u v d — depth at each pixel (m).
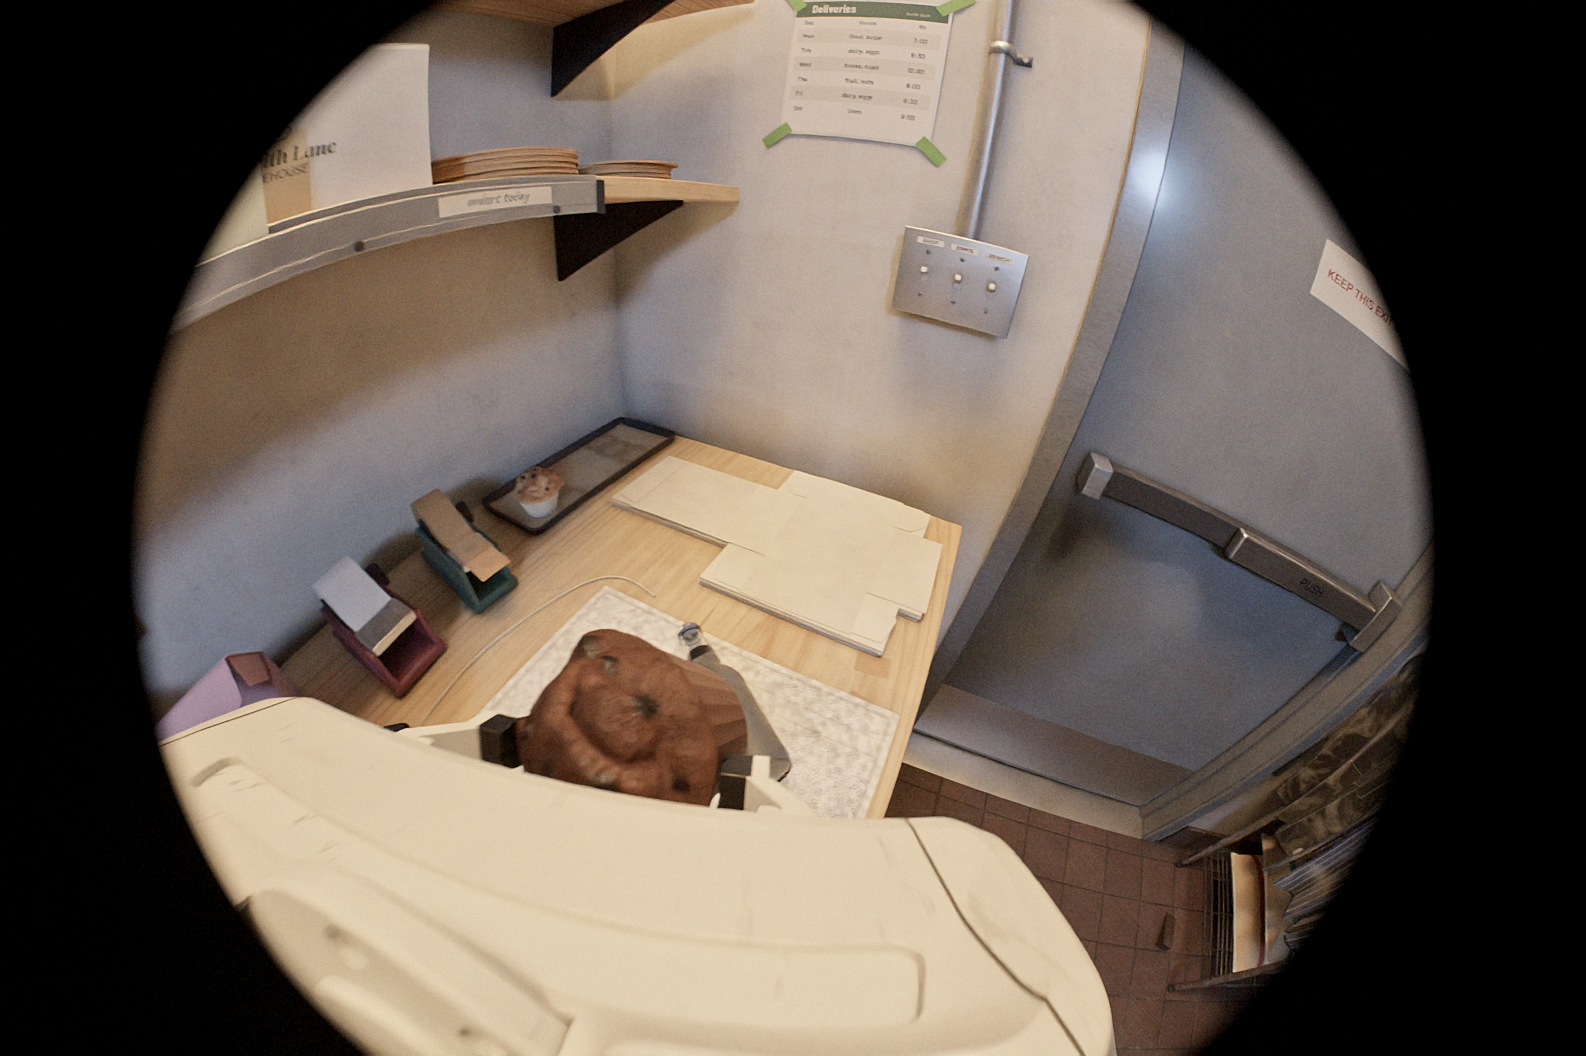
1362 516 0.427
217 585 0.283
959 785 1.243
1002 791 1.221
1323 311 0.333
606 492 0.706
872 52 0.376
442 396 0.539
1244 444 0.525
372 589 0.385
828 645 0.517
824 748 0.415
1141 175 0.335
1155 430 0.602
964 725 1.254
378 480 0.484
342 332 0.360
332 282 0.319
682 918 0.054
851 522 0.674
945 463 0.719
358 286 0.353
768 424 0.823
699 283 0.703
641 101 0.517
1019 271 0.466
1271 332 0.408
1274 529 0.557
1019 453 0.650
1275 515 0.545
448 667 0.431
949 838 0.079
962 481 0.723
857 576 0.586
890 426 0.724
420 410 0.513
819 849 0.076
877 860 0.073
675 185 0.430
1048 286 0.491
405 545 0.558
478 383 0.590
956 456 0.703
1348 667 0.522
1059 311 0.503
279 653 0.380
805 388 0.748
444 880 0.050
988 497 0.718
